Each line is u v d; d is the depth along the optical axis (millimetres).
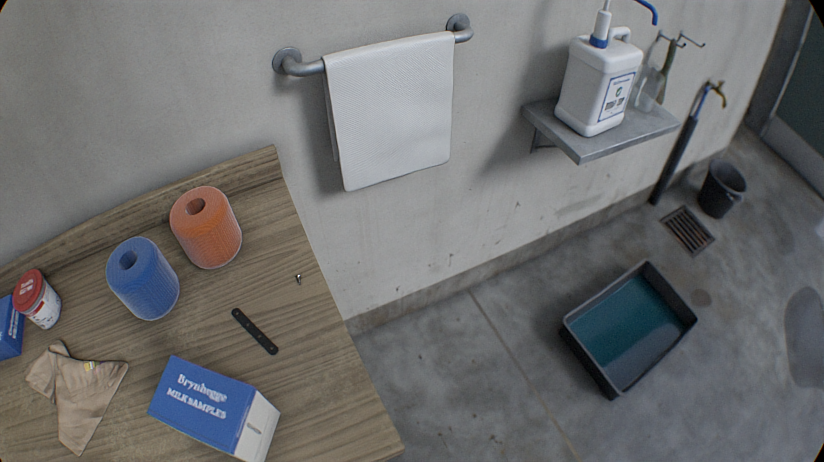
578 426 1305
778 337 1429
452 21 774
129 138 630
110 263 558
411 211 1175
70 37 433
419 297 1565
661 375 1401
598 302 1606
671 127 1039
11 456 389
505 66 932
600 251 1813
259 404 461
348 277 1267
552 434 1294
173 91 619
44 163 545
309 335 615
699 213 1977
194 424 403
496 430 1318
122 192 697
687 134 1617
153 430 494
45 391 496
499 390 1416
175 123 665
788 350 1371
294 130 813
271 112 757
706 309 1581
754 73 1657
